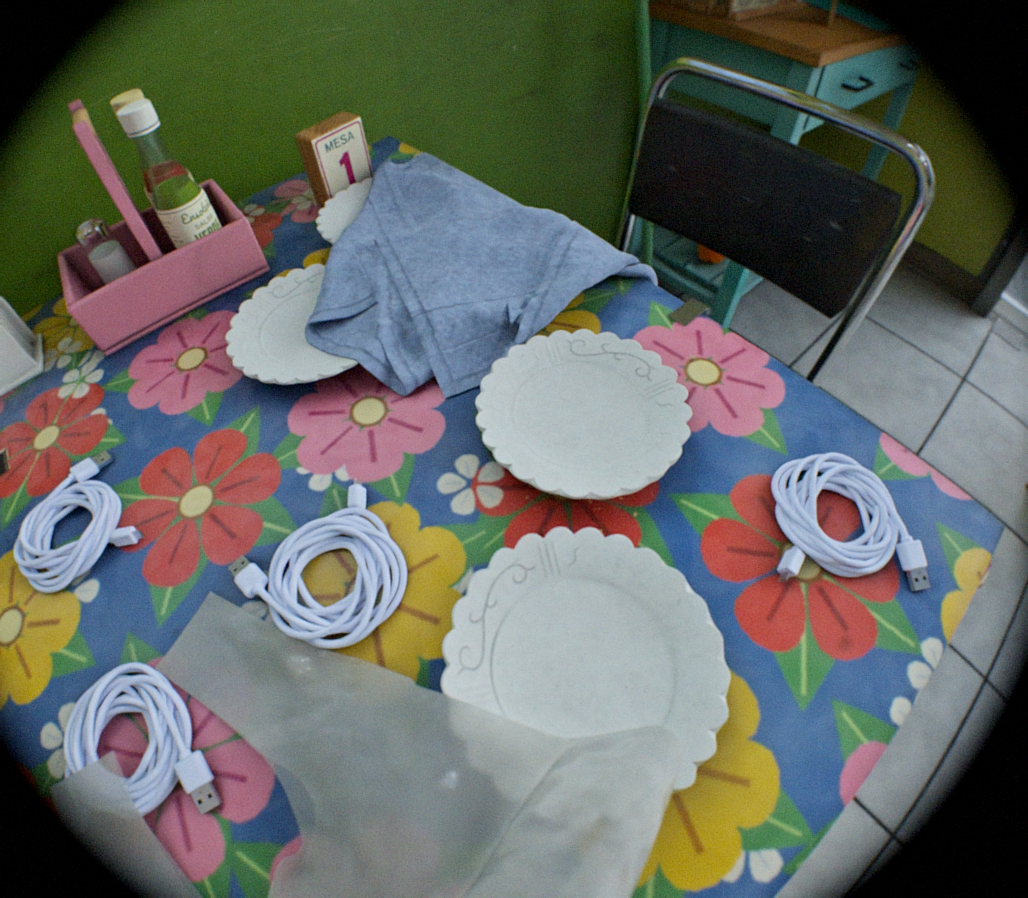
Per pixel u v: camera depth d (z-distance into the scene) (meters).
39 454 0.382
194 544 0.329
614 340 0.383
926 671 0.254
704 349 0.405
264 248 0.527
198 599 0.306
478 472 0.350
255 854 0.225
